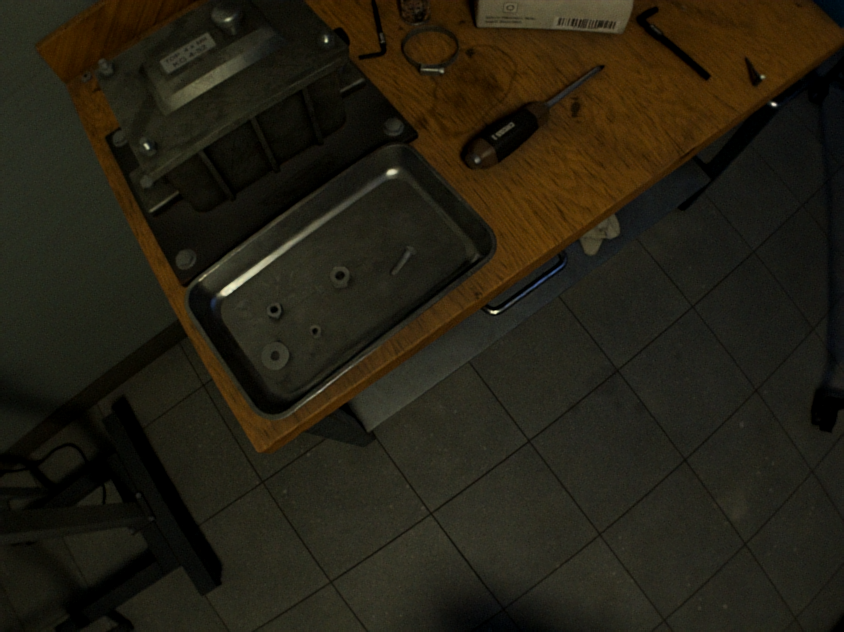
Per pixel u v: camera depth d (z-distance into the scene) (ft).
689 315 4.527
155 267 1.573
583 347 4.453
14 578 3.857
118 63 1.315
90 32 1.681
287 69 1.288
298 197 1.596
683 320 4.515
